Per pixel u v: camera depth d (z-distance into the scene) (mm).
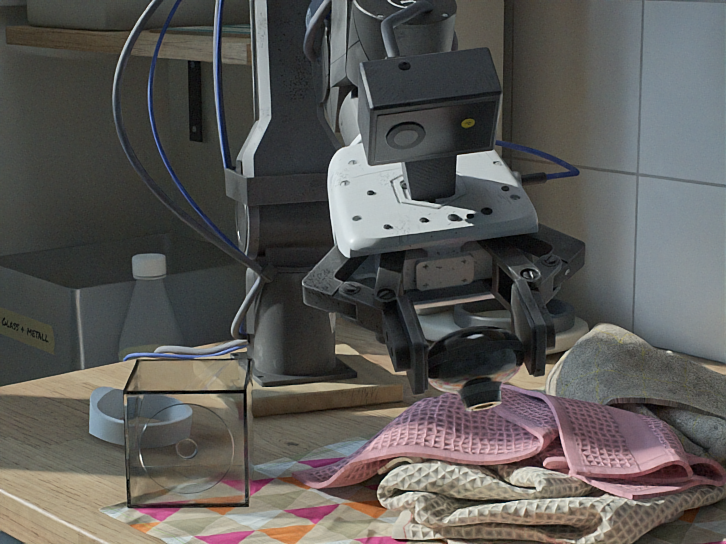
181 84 1882
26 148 1786
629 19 1358
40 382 1281
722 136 1302
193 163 1886
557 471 976
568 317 1365
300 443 1123
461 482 942
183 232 1921
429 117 777
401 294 801
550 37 1427
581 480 966
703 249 1333
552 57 1428
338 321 1486
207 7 1673
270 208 1201
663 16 1330
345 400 1205
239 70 1794
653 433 999
